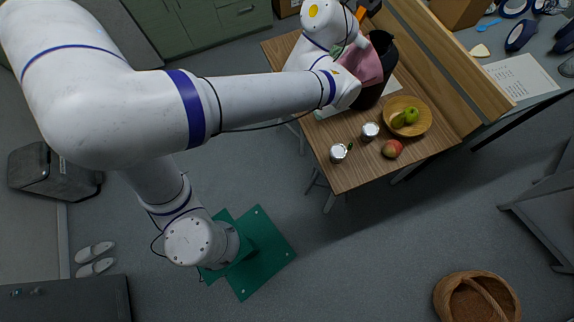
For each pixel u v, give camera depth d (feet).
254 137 6.555
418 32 3.684
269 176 6.122
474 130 3.522
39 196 5.523
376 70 3.059
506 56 3.510
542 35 3.623
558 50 3.382
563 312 4.789
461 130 3.617
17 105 5.877
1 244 4.457
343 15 2.130
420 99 3.921
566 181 4.383
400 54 4.237
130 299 5.227
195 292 5.220
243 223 5.677
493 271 5.110
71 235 5.797
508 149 6.099
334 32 2.178
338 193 3.410
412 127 3.706
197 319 5.031
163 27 6.492
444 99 3.699
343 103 2.230
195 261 2.399
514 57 3.495
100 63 0.982
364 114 3.864
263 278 5.224
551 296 4.898
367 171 3.510
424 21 3.506
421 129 3.583
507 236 5.350
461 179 5.870
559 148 6.048
